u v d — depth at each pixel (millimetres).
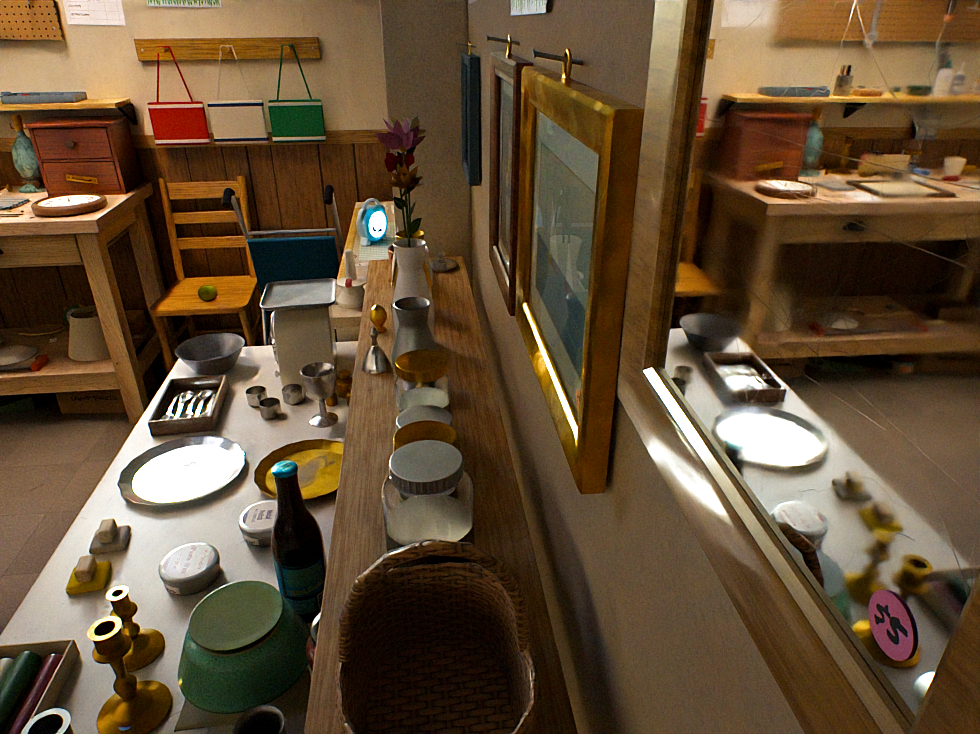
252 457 1403
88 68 2807
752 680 326
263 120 2912
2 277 3148
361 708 607
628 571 525
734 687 347
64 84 2823
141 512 1251
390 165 1266
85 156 2735
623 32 465
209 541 1182
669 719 449
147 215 3055
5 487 2542
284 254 2618
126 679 861
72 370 2829
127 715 870
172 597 1069
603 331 492
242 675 840
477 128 1433
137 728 865
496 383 1415
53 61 2782
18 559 2208
